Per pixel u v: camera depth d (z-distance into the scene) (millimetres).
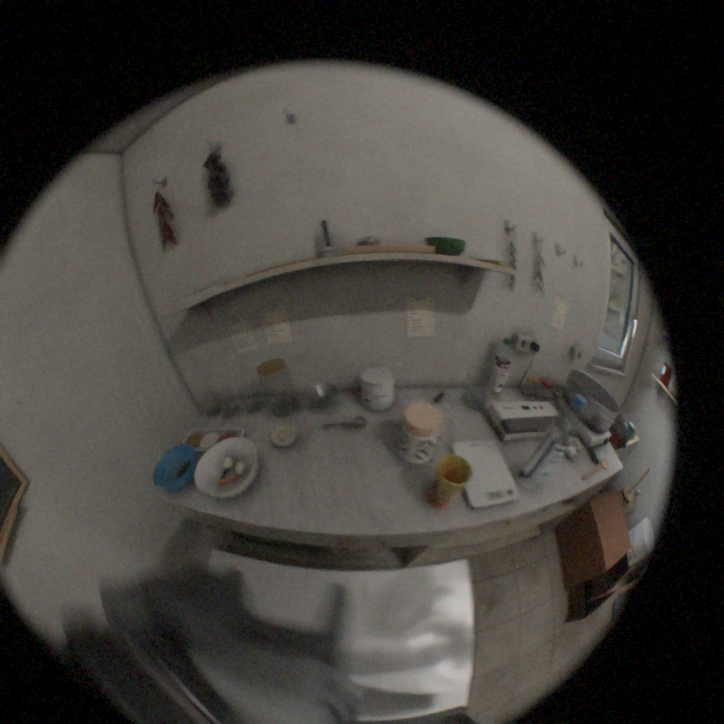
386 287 568
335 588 119
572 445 355
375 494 485
